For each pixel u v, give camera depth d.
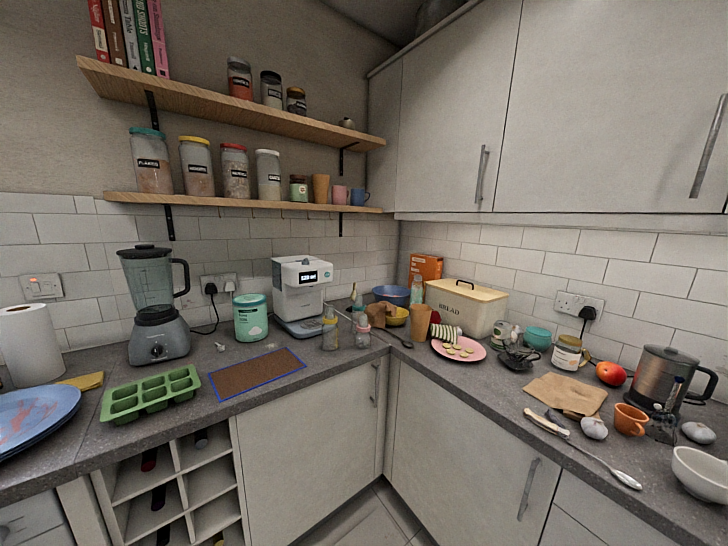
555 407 0.673
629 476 0.490
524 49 0.758
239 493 0.770
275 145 1.147
